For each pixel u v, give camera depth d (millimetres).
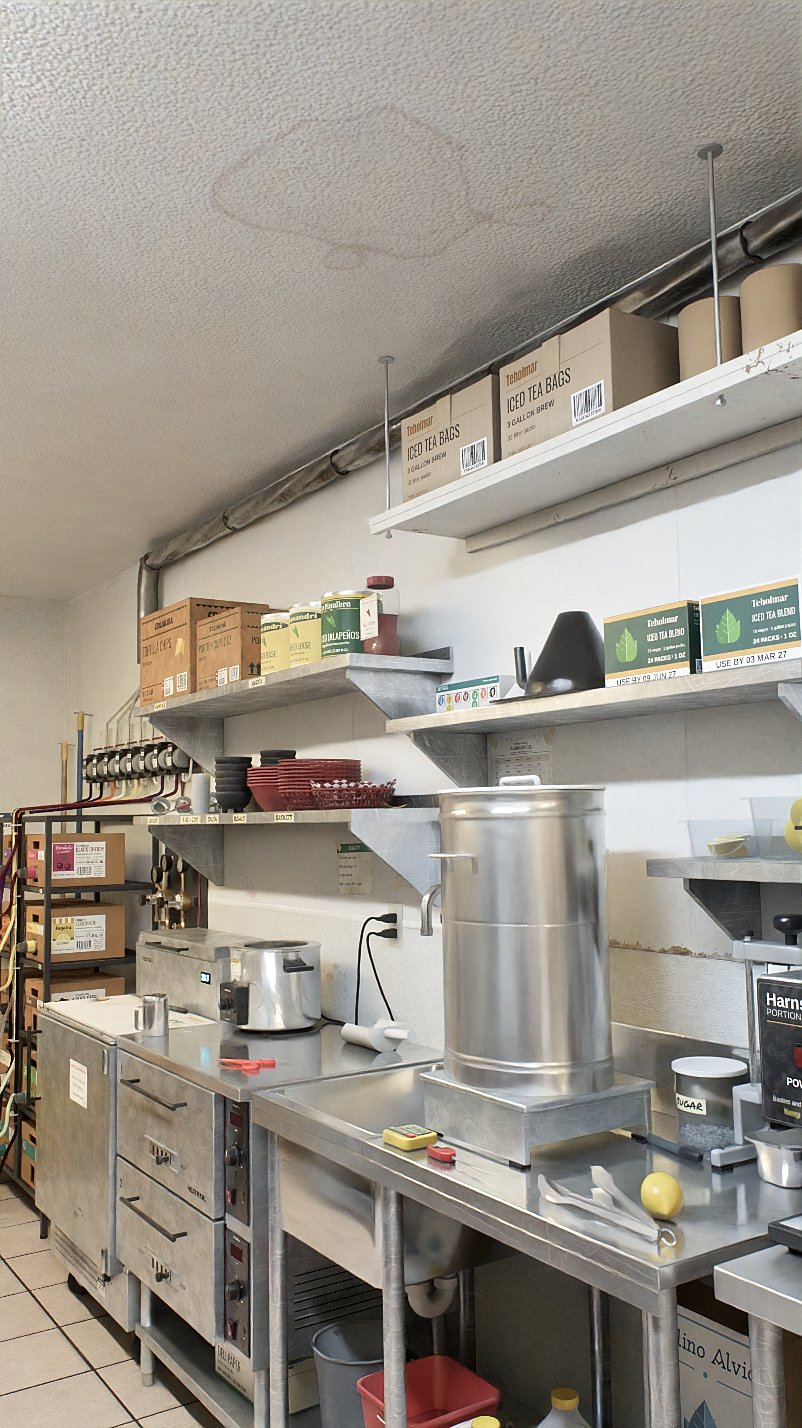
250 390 2830
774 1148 1704
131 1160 2887
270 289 2295
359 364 2680
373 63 1615
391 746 3024
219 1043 2879
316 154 1833
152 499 3768
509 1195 1684
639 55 1607
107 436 3148
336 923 3228
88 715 5097
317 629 2953
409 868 2743
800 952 1741
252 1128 2399
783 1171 1694
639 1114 1954
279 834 3545
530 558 2569
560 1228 1556
